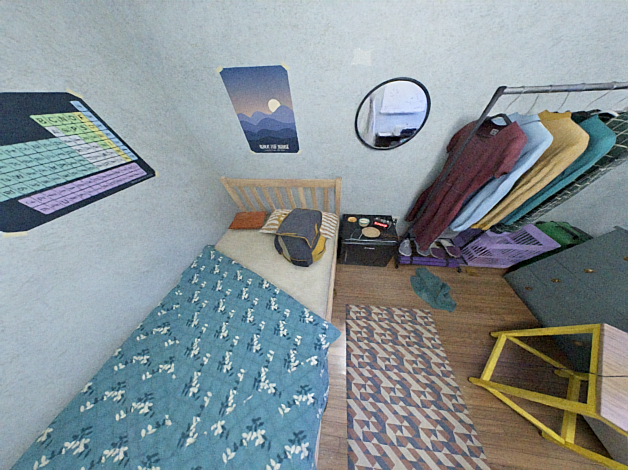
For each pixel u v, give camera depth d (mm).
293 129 1061
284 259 1188
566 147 632
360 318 1306
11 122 532
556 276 1138
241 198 1649
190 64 847
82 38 658
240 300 932
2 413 554
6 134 526
